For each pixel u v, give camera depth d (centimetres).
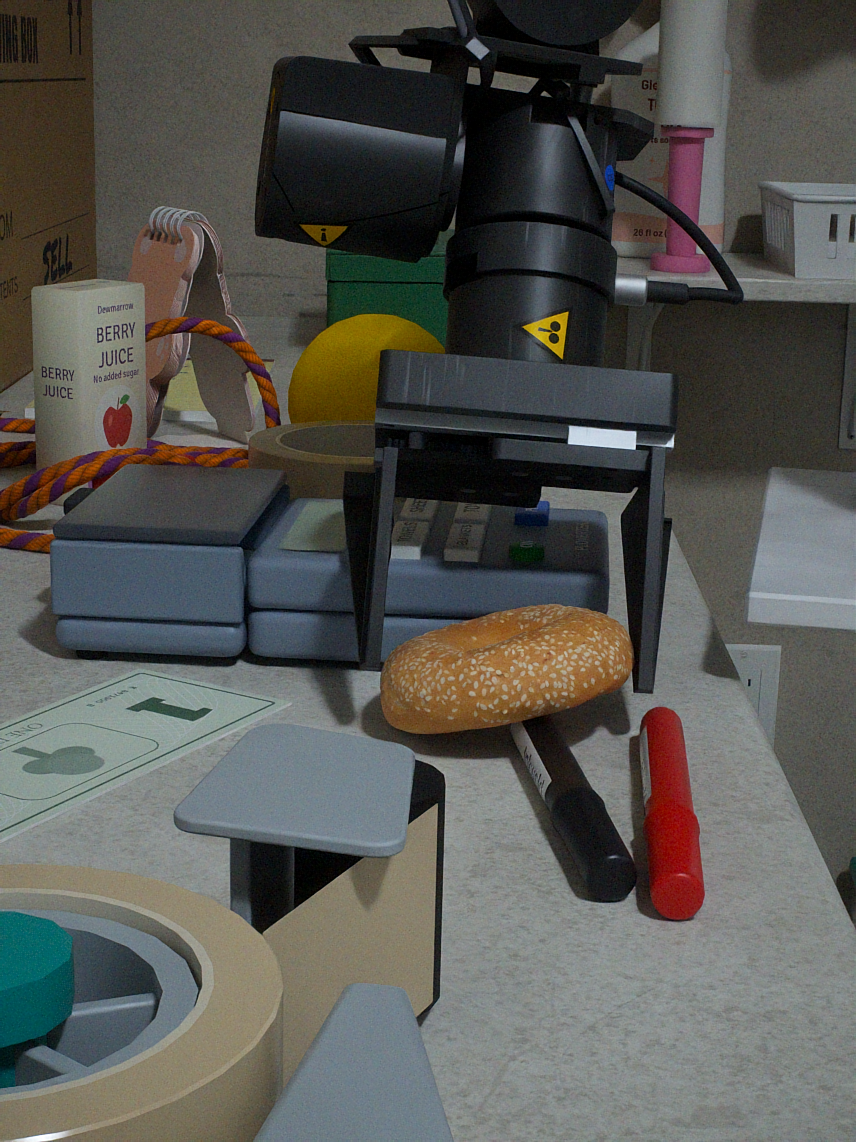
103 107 165.4
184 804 38.9
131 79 164.8
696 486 173.5
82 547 67.3
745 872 51.9
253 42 163.8
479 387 62.2
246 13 163.2
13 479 98.3
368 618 61.7
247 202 167.4
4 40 120.9
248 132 165.8
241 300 169.7
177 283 102.2
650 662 60.7
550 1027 43.2
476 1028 43.1
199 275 105.3
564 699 58.4
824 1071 41.5
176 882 50.4
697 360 170.4
